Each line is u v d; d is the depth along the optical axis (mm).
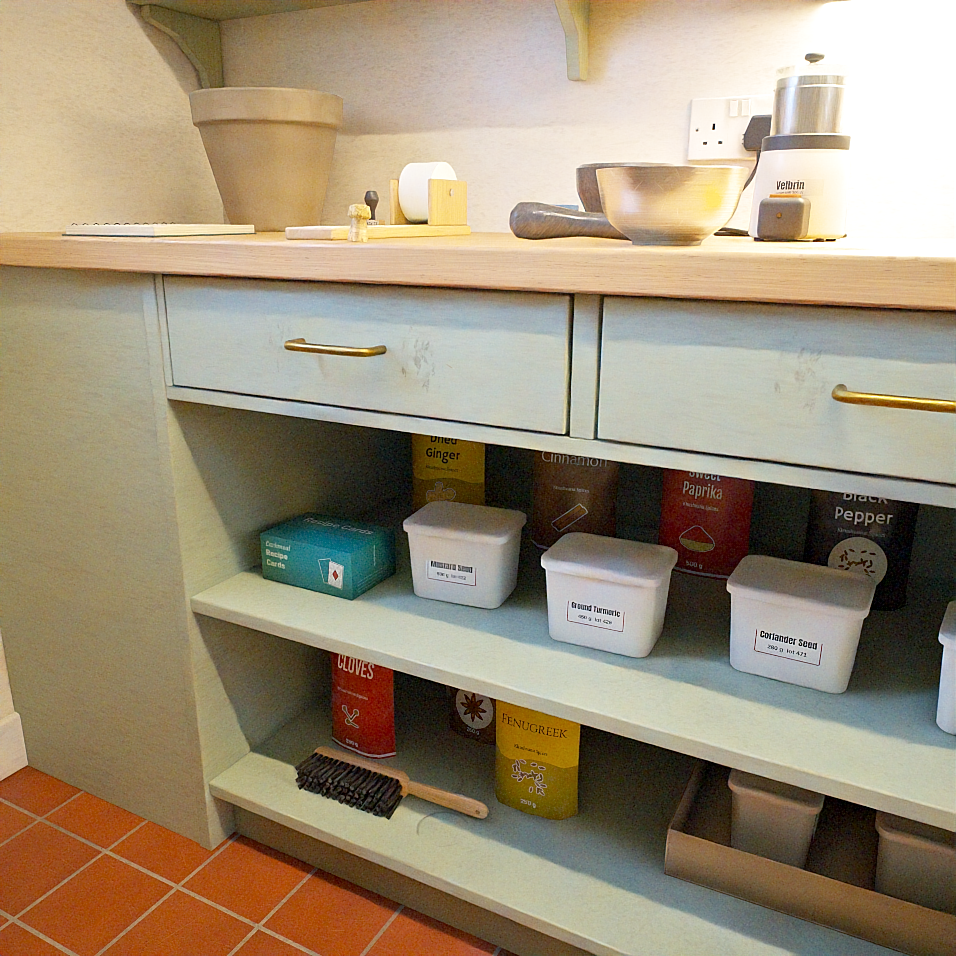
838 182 981
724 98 1253
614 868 1121
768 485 1357
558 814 1209
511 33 1386
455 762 1337
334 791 1241
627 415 819
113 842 1338
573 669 1014
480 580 1155
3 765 1478
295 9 1545
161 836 1351
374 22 1495
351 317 943
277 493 1335
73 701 1402
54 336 1195
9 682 1485
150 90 1567
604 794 1264
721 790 1269
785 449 757
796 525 1352
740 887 1066
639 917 1043
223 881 1261
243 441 1253
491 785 1283
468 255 835
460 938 1163
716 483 1239
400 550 1371
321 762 1279
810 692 966
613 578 1011
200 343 1060
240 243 967
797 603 943
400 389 936
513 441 889
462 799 1203
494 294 854
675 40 1273
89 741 1409
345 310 944
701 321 764
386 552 1252
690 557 1273
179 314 1064
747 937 1015
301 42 1574
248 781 1291
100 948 1145
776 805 1085
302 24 1563
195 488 1183
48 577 1347
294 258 936
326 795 1251
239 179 1383
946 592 1224
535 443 877
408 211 1205
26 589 1385
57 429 1244
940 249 781
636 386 808
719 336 760
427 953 1139
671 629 1112
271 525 1334
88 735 1406
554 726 1184
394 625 1121
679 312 771
